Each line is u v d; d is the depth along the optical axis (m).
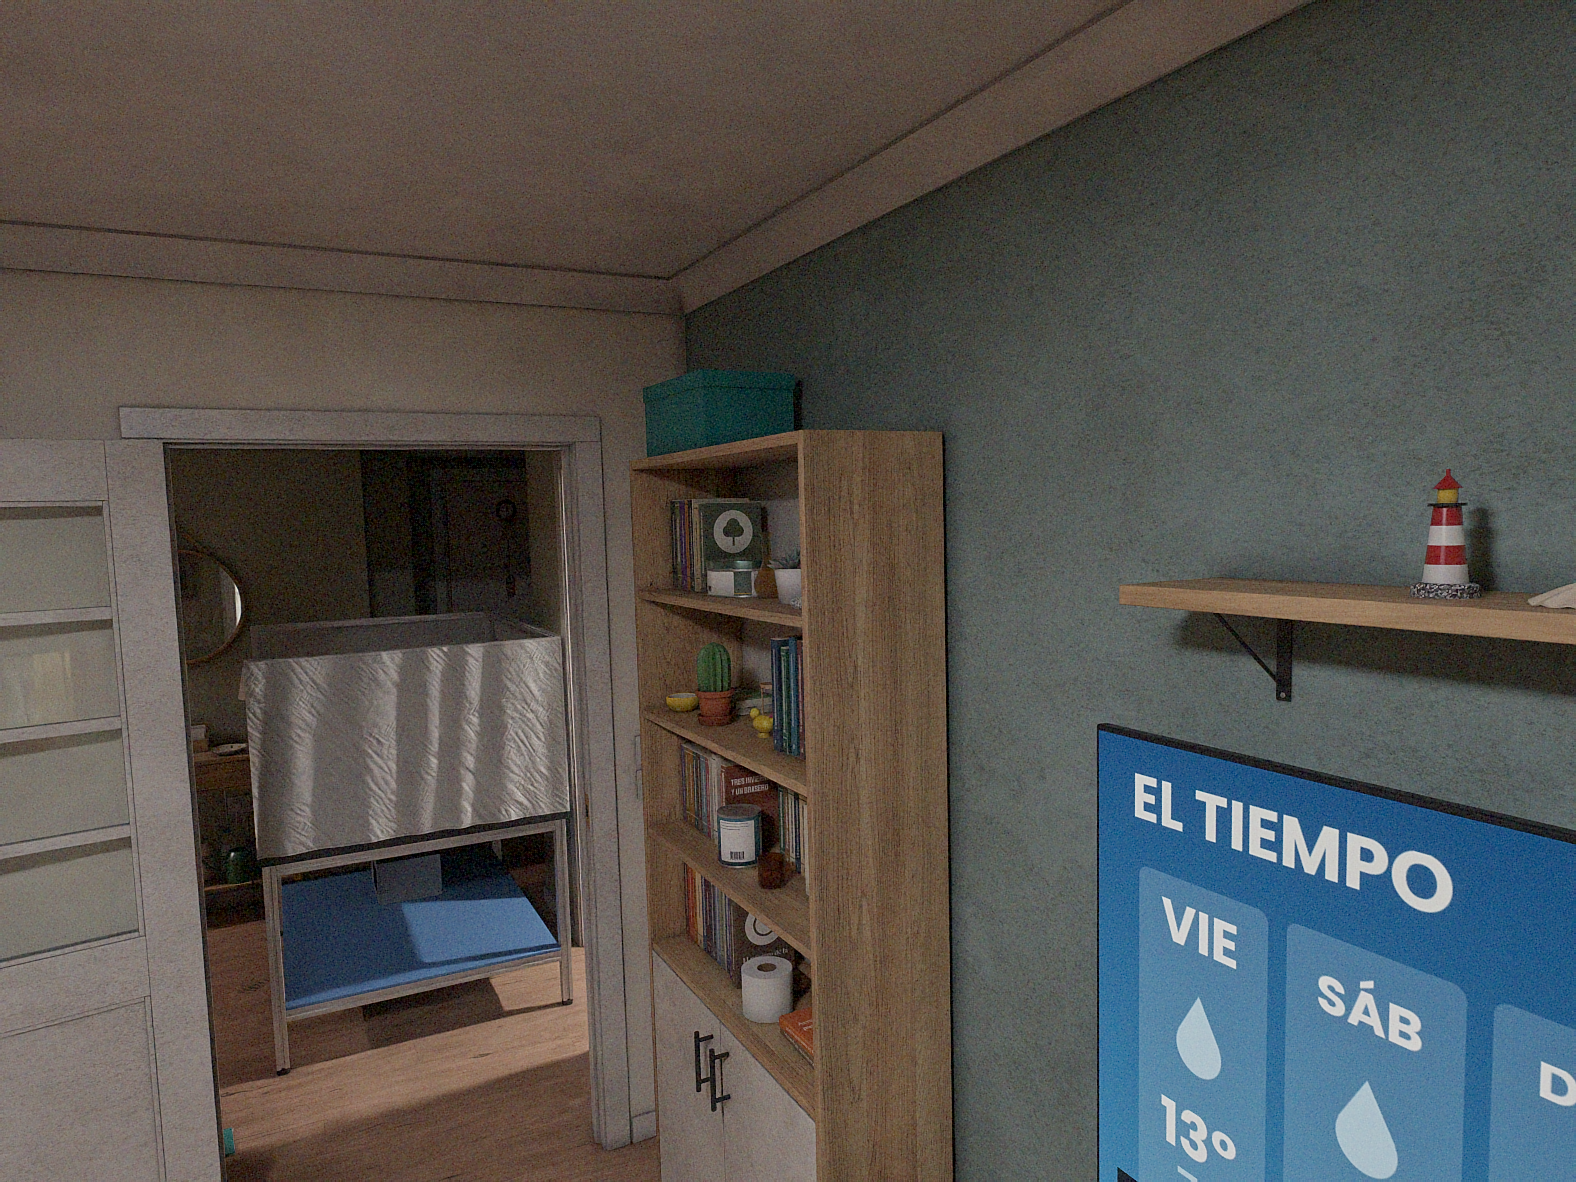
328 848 3.415
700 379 2.147
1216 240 1.311
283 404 2.449
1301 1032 1.162
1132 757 1.365
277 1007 3.392
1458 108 1.043
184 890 2.346
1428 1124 1.038
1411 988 1.045
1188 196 1.345
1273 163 1.232
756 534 2.410
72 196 1.988
